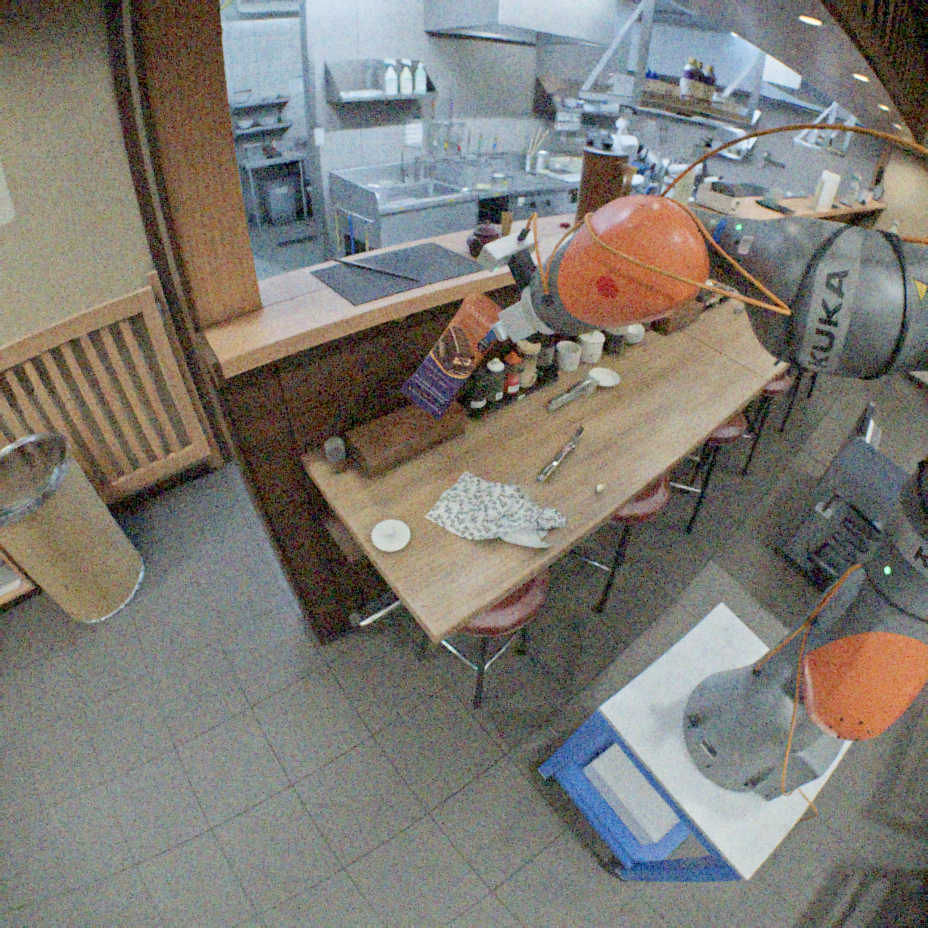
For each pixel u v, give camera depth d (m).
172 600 1.624
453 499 0.950
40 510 1.161
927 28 1.048
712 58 4.131
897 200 3.744
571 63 3.696
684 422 1.180
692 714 0.724
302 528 1.192
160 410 1.763
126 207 1.311
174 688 1.369
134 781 1.106
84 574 1.373
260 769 1.213
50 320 1.327
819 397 2.866
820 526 1.626
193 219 0.628
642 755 0.691
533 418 1.165
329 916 0.908
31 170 1.018
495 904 0.963
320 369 0.945
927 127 2.494
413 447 1.024
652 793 0.953
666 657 0.829
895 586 0.357
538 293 0.507
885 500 1.400
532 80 3.597
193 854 0.978
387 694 1.439
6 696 1.193
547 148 3.899
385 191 3.116
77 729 1.185
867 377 0.331
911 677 0.339
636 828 0.923
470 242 0.952
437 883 1.007
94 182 1.188
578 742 0.891
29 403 1.355
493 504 0.907
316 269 0.930
